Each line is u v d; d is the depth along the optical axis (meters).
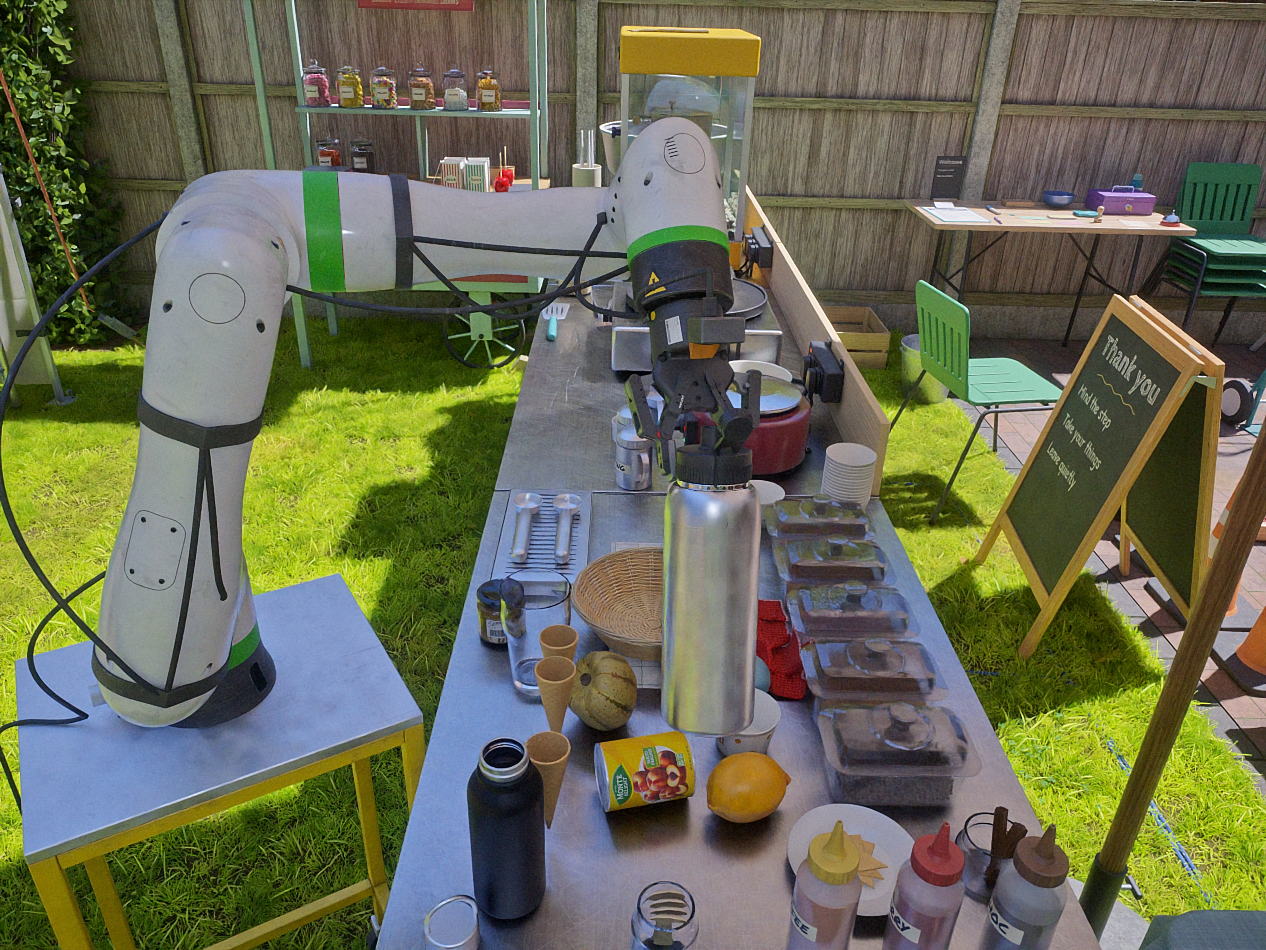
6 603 2.787
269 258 0.790
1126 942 1.820
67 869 1.978
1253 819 2.179
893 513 3.385
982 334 5.175
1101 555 3.198
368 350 4.715
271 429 3.916
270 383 4.291
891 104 4.614
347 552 3.096
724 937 0.931
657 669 1.292
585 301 0.974
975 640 2.760
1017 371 3.476
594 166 3.944
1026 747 2.373
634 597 1.431
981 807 1.089
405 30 4.486
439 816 1.057
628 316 0.939
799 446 1.803
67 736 1.119
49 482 3.465
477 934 0.906
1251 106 4.653
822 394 1.983
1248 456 3.923
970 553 3.172
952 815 1.077
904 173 4.795
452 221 0.979
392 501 3.381
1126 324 2.588
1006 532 2.970
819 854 0.843
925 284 3.301
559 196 1.020
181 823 1.053
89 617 2.737
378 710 1.172
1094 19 4.469
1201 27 4.482
